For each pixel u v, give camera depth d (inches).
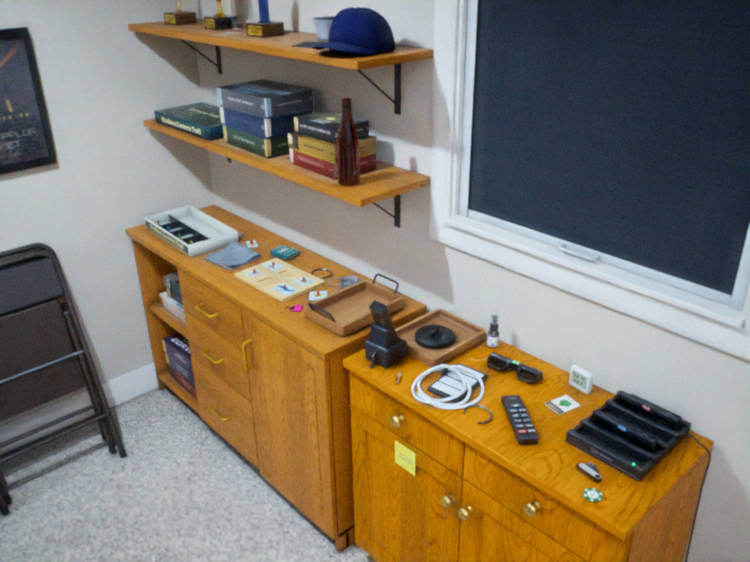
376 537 83.61
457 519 69.94
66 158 101.68
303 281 91.27
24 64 93.43
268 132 84.91
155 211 114.30
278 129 85.78
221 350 96.60
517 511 62.65
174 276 113.50
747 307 57.00
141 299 117.76
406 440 72.63
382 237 89.67
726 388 60.55
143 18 102.81
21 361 99.38
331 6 83.28
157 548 91.67
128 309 116.67
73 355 103.85
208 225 110.77
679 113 57.36
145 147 109.54
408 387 70.35
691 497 63.01
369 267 93.73
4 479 101.42
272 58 95.46
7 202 97.99
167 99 109.48
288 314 84.40
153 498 99.98
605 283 66.00
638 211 62.90
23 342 99.29
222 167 115.38
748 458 61.02
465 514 66.74
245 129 88.24
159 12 104.16
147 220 109.06
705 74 54.85
